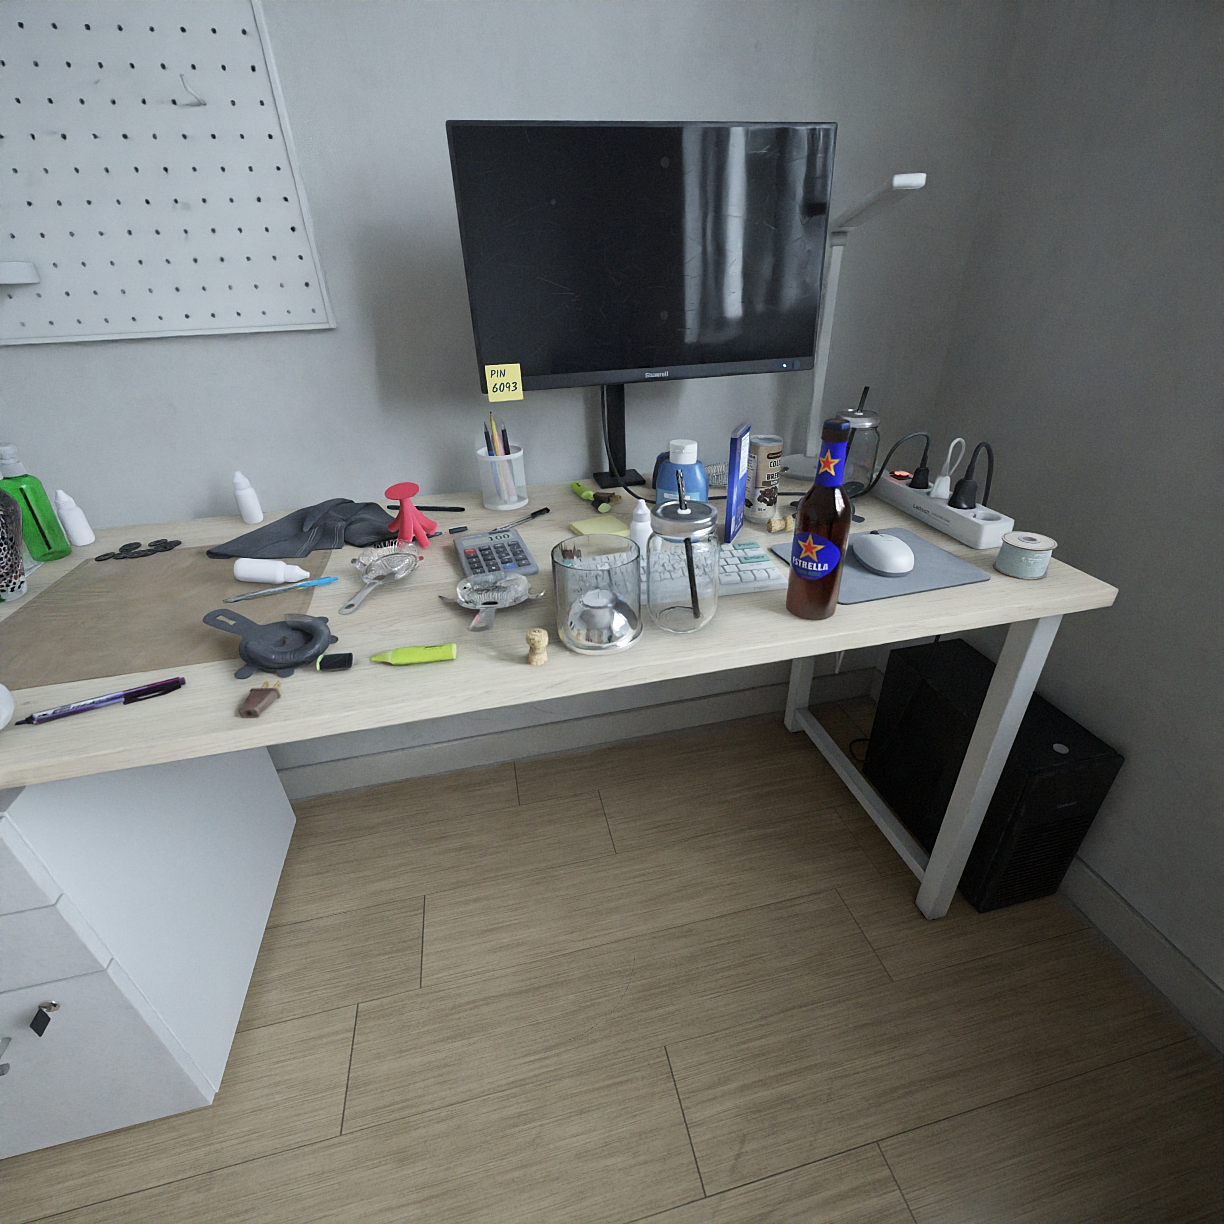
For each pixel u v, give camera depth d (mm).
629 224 842
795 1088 928
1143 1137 863
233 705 615
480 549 891
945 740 1170
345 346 1052
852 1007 1025
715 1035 995
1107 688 1058
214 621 699
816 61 1007
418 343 1075
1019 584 782
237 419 1069
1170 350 891
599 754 1577
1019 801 1020
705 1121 896
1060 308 1045
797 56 998
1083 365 1020
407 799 1464
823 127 843
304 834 1382
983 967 1075
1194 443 878
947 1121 886
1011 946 1106
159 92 835
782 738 1607
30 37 785
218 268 942
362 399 1098
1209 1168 832
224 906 1017
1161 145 866
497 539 924
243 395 1053
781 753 1558
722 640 690
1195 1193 810
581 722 1562
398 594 816
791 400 1282
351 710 601
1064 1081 924
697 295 901
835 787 1452
